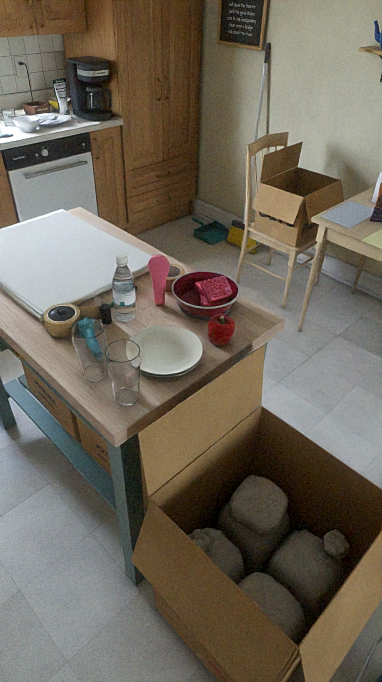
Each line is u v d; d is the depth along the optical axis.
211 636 1.066
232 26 3.024
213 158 3.669
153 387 1.141
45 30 2.757
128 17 2.780
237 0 2.920
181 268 1.498
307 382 2.472
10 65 2.995
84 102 3.027
